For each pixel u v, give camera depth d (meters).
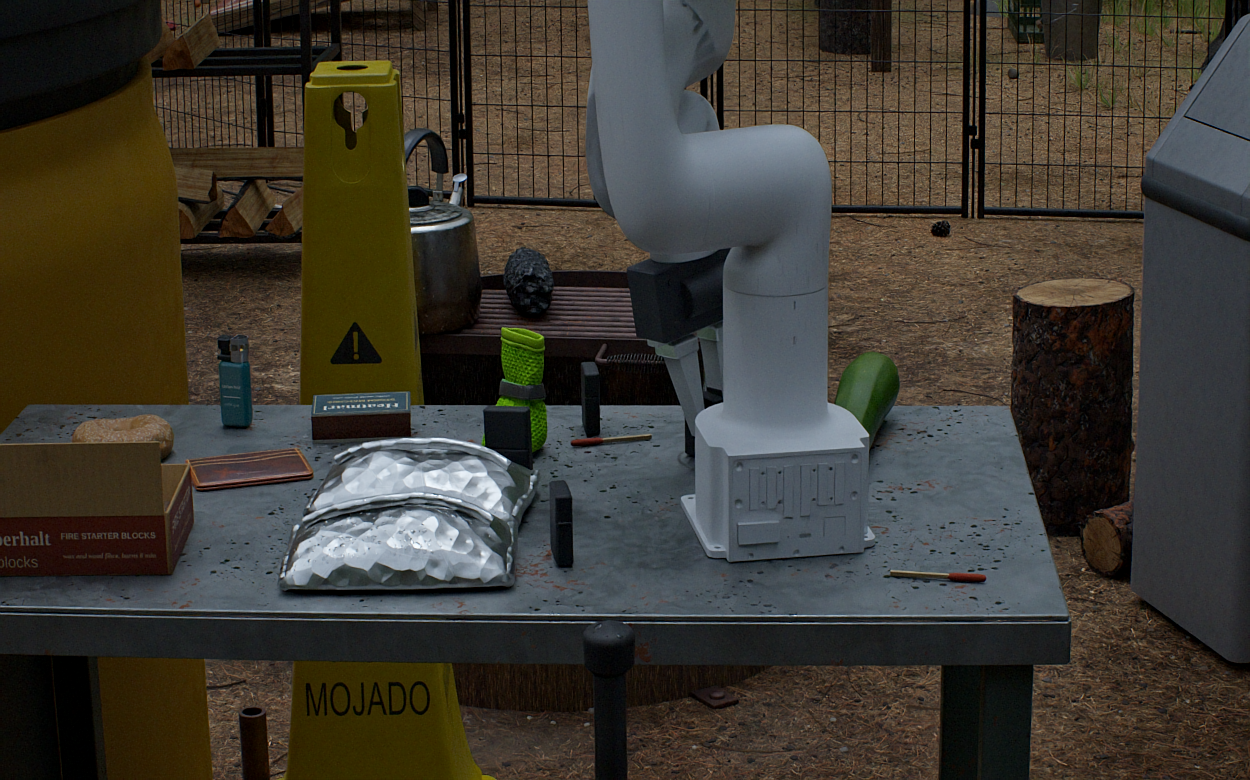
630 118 1.849
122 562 1.903
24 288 2.337
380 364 3.004
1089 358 4.287
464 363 4.340
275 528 2.004
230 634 1.840
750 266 1.922
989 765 1.862
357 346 2.998
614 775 1.637
